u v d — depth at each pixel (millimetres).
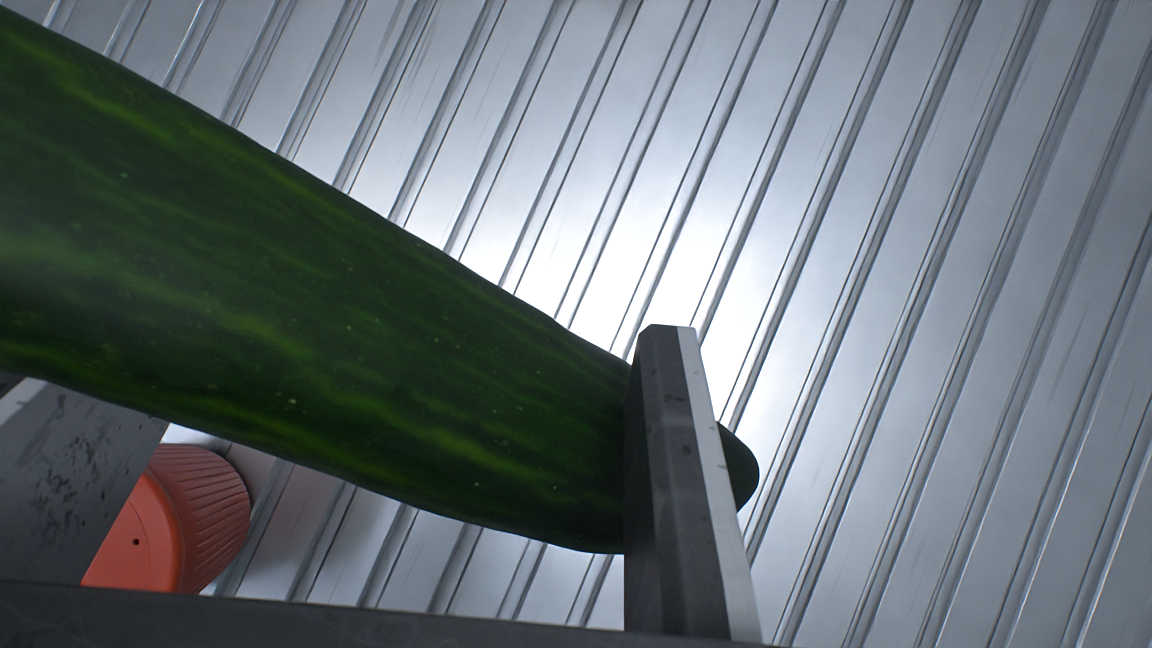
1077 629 386
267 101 389
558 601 376
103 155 72
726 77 397
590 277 388
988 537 384
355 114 390
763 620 378
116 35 390
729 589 70
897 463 385
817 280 391
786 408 385
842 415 386
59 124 70
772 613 378
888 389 389
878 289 391
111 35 389
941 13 402
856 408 386
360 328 88
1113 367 392
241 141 86
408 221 387
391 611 53
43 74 71
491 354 103
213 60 390
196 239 76
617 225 390
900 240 393
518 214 389
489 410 102
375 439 93
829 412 386
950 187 396
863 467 384
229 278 78
